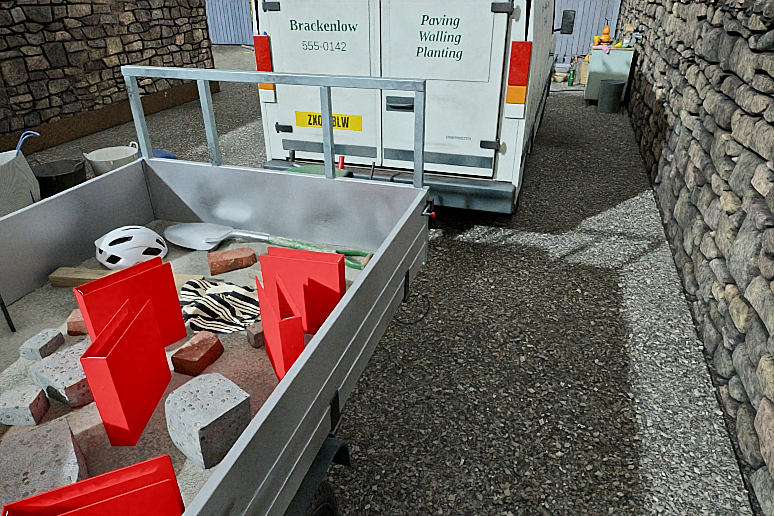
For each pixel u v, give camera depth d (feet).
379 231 7.524
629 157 19.224
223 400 4.390
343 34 11.338
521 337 9.824
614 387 8.621
